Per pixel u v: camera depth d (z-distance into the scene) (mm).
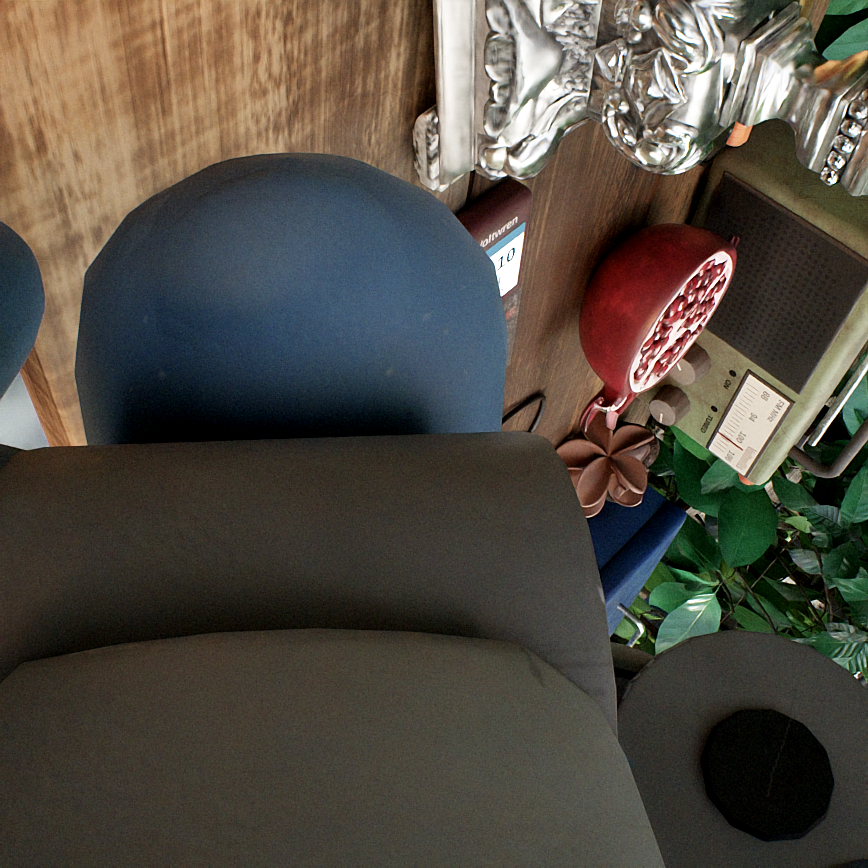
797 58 216
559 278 441
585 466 626
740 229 502
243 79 206
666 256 422
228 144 216
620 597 784
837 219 460
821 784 51
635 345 430
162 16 177
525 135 255
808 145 220
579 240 429
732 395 591
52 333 211
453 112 254
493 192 327
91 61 171
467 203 331
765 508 1673
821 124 212
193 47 188
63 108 173
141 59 180
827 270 475
